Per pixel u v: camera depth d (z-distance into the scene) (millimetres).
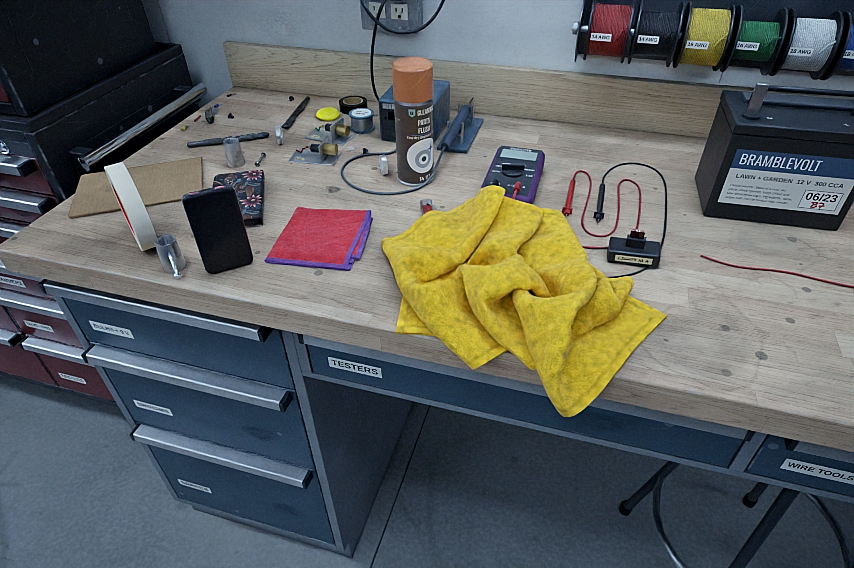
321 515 1207
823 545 1396
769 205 863
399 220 903
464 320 696
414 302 713
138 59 1221
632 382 650
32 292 1306
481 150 1084
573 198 948
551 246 790
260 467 1097
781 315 726
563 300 644
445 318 690
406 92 875
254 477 1183
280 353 874
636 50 979
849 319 719
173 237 794
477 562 1374
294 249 831
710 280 781
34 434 1671
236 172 993
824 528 1428
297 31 1237
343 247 833
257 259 829
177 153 1088
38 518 1472
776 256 820
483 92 1183
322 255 819
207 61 1350
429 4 1122
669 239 855
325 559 1383
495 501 1494
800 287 767
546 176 1005
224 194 737
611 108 1129
